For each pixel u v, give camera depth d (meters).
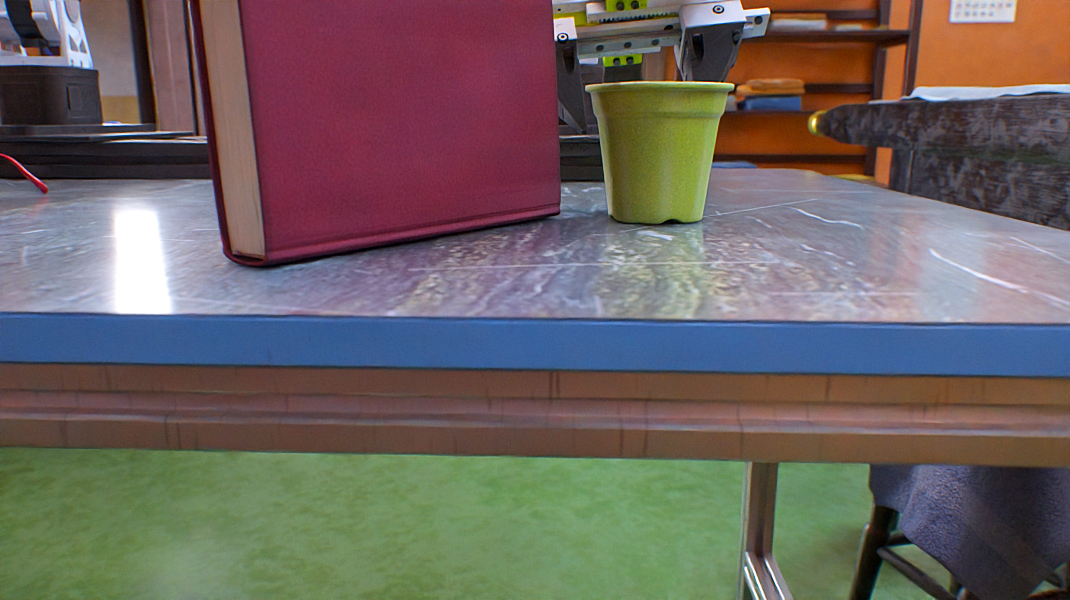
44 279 0.323
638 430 0.280
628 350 0.264
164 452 1.894
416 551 1.464
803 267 0.348
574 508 1.624
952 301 0.285
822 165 3.874
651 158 0.467
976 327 0.256
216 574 1.390
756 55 3.774
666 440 0.281
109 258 0.371
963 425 0.280
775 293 0.297
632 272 0.337
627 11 0.539
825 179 0.828
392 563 1.424
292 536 1.516
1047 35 3.688
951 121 1.080
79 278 0.325
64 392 0.296
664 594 1.332
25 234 0.446
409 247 0.401
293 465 1.824
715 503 1.644
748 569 1.065
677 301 0.285
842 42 3.697
